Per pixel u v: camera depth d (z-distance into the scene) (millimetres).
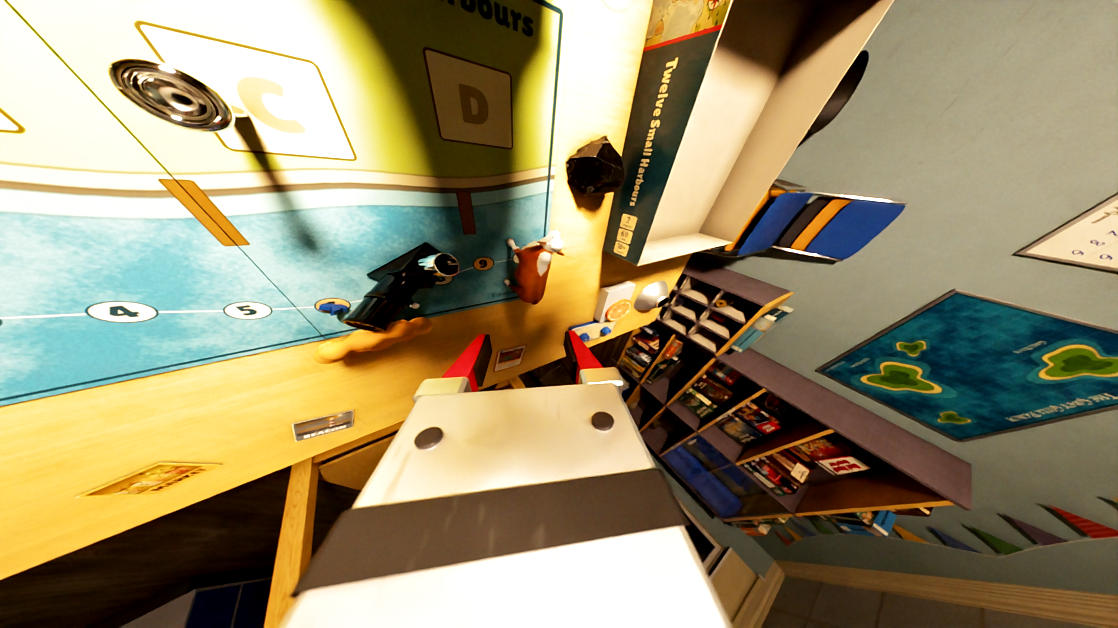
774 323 1401
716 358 1786
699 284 1896
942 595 1479
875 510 1341
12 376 173
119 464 251
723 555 2534
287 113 159
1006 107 867
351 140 182
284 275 215
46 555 275
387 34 159
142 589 1394
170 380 225
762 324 1453
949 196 1015
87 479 245
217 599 1576
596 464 55
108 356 192
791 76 355
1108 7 710
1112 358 873
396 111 184
